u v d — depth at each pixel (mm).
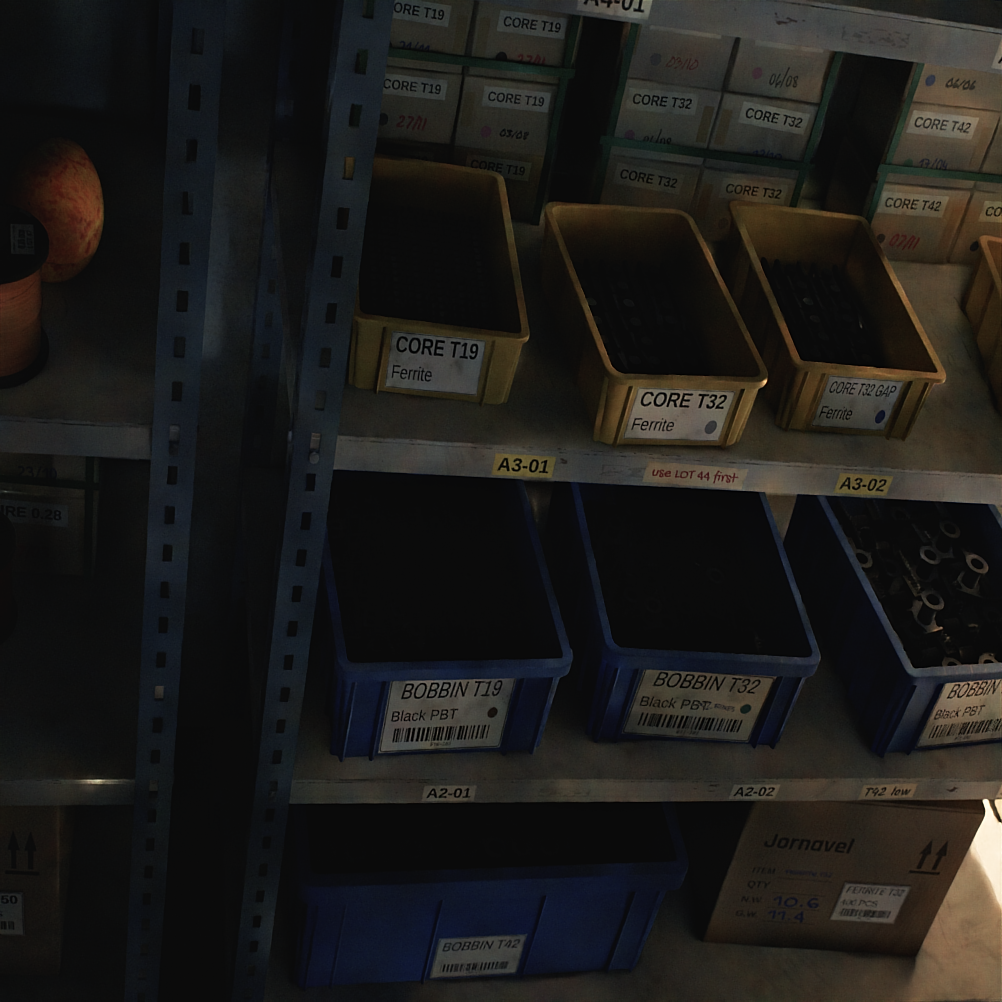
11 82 1633
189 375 1314
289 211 1613
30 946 1838
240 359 1887
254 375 1876
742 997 2073
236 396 1917
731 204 1667
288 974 1948
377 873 1829
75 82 1646
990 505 2013
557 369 1526
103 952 1913
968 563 1910
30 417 1313
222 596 2102
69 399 1339
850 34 1248
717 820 2092
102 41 1626
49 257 1388
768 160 1702
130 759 1607
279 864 1705
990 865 2557
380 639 1707
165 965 2105
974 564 1925
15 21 1597
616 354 1489
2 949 1836
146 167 1610
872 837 2023
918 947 2170
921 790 1852
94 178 1431
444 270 1530
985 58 1284
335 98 1193
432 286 1519
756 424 1536
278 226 1601
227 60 1664
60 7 1597
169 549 2038
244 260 1809
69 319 1413
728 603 1915
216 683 2194
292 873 1988
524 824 2056
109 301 1444
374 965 1941
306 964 1910
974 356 1714
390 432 1404
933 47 1269
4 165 1557
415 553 1807
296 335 1471
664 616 1829
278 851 1692
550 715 1778
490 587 1790
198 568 2066
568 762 1735
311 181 1661
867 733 1867
